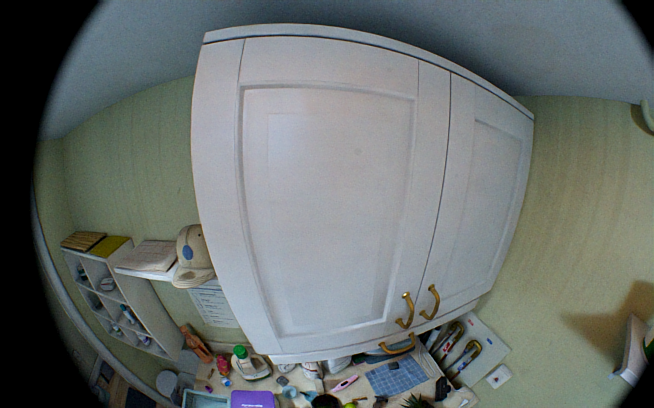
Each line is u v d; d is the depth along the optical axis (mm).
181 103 347
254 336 296
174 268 329
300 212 256
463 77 273
